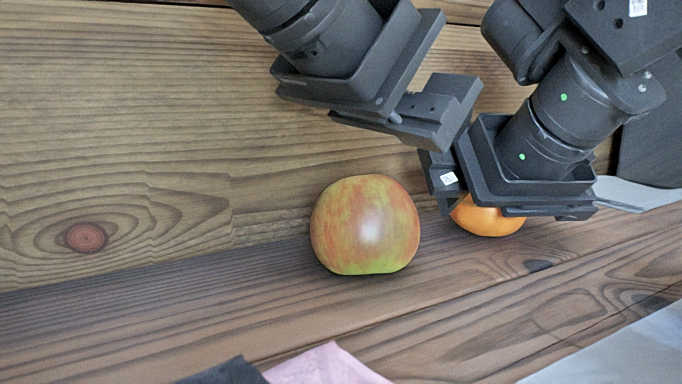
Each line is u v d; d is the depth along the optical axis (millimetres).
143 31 349
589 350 267
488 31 366
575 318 305
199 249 402
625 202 533
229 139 396
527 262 389
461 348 273
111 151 352
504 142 383
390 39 285
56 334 278
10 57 309
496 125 409
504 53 360
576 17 300
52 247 344
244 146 404
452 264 384
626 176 655
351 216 331
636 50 277
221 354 263
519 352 269
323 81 294
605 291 342
